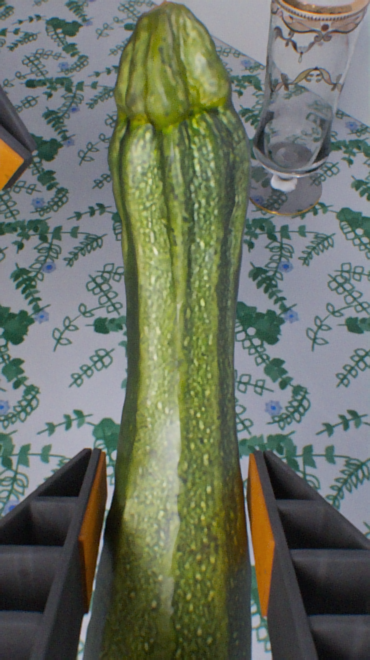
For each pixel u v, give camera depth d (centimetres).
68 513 11.2
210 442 11.9
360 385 44.3
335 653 8.5
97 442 42.4
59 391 44.5
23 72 64.4
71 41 67.2
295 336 46.6
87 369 45.4
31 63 65.2
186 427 11.8
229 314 12.7
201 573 11.3
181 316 12.1
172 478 11.6
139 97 11.3
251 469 12.8
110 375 45.1
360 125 59.1
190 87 11.3
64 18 69.6
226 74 11.5
